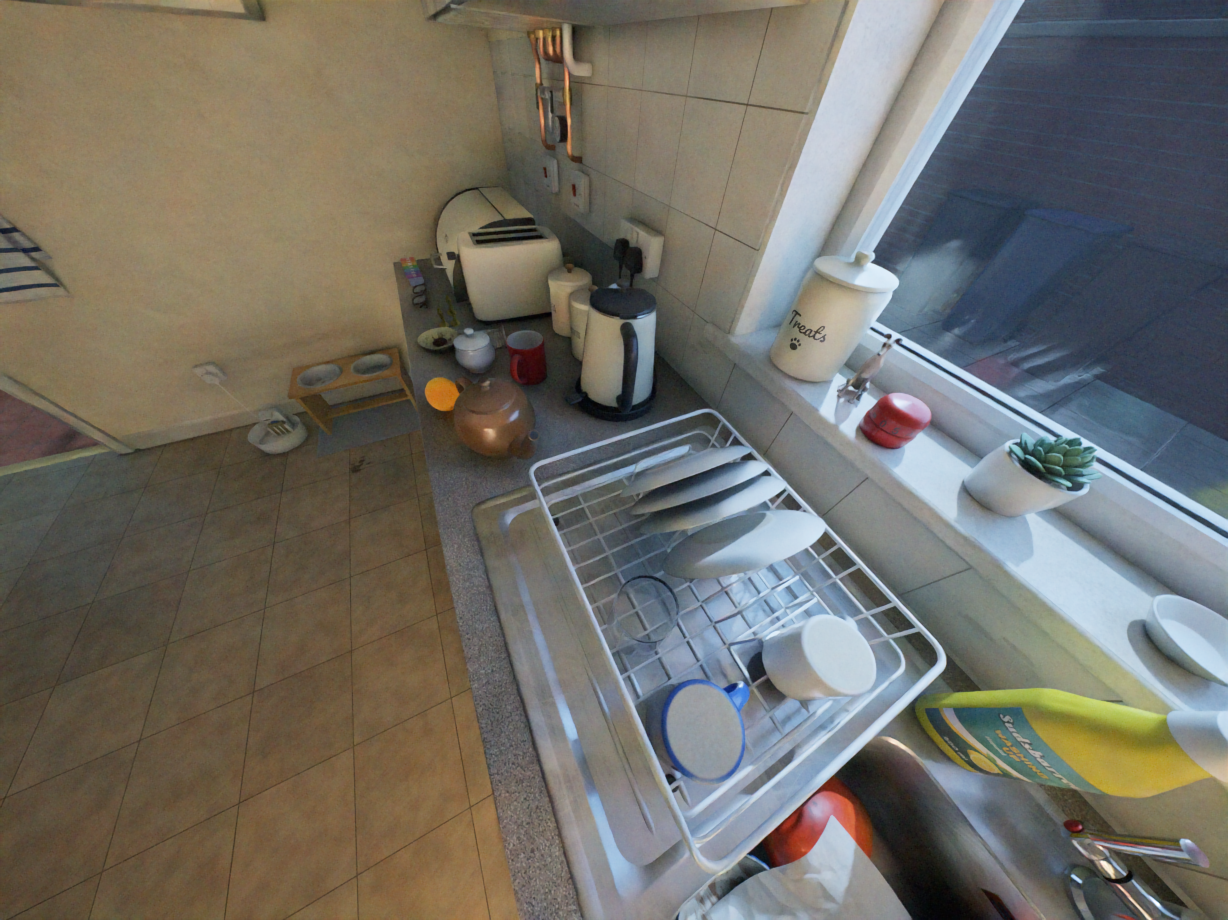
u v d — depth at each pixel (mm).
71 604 1172
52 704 992
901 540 442
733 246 532
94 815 854
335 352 1746
